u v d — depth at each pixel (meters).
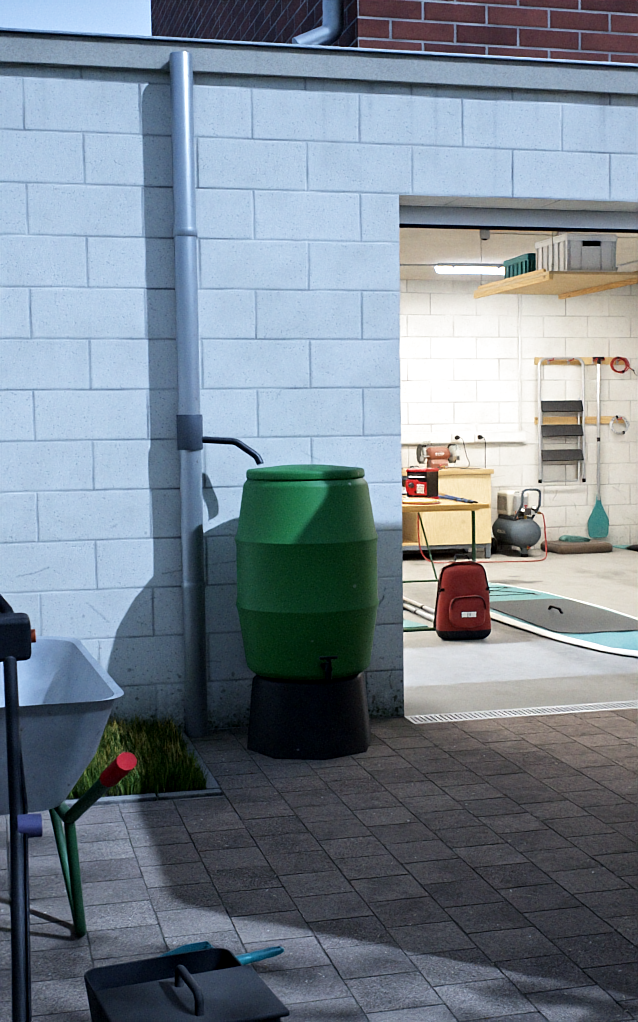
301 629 4.462
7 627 2.169
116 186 4.743
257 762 4.499
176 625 4.920
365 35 4.919
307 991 2.705
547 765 4.418
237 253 4.867
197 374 4.768
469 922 3.062
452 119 5.025
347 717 4.579
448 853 3.544
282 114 4.867
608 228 5.494
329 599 4.460
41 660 3.599
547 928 3.020
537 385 11.347
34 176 4.672
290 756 4.536
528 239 8.545
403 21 4.949
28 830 1.967
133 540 4.856
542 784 4.194
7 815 3.932
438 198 5.096
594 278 7.129
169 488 4.874
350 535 4.485
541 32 5.083
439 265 9.801
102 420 4.795
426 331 11.069
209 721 4.979
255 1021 2.166
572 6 5.105
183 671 4.940
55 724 2.850
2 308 4.680
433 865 3.452
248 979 2.309
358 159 4.949
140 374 4.815
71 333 4.745
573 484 11.499
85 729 2.875
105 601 4.849
